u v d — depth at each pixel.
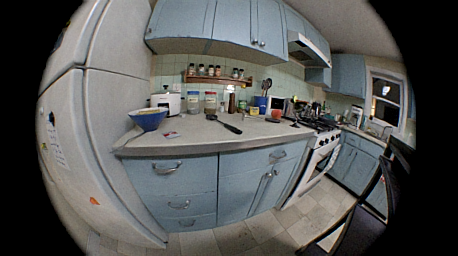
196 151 0.347
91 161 0.136
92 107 0.153
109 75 0.211
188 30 0.441
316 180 0.884
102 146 0.200
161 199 0.394
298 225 0.623
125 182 0.298
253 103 1.057
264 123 0.645
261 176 0.563
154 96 0.555
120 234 0.204
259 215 0.829
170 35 0.419
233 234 0.638
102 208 0.148
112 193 0.191
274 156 0.490
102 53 0.135
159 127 0.453
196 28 0.455
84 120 0.122
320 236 0.271
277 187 0.689
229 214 0.613
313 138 0.587
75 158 0.089
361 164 0.626
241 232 0.657
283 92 1.167
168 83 0.772
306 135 0.544
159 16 0.343
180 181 0.396
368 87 0.642
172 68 0.742
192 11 0.397
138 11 0.199
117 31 0.154
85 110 0.128
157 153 0.304
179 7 0.357
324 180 1.158
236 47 0.611
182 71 0.779
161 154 0.309
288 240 0.498
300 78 1.202
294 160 0.630
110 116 0.254
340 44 0.759
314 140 0.579
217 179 0.477
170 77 0.762
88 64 0.095
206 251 0.461
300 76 1.193
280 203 0.822
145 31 0.369
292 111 0.876
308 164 0.615
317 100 1.491
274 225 0.691
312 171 0.689
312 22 0.681
